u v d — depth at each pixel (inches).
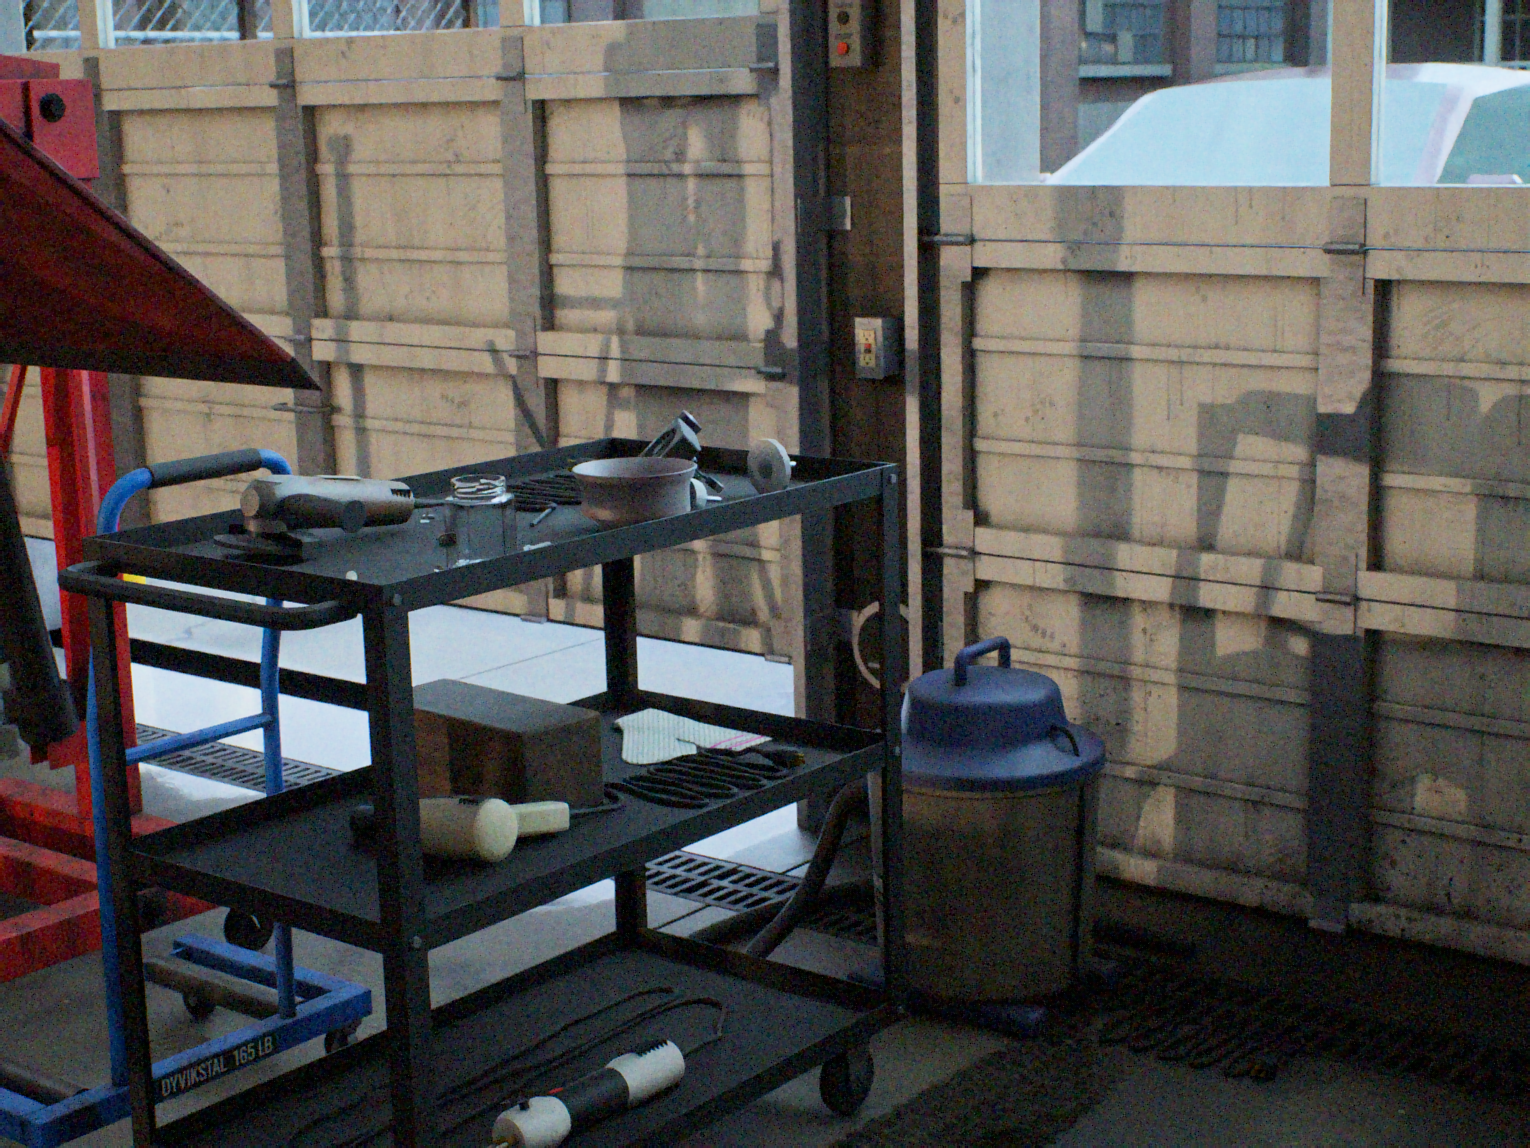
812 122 169.97
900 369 169.27
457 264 193.52
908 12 158.11
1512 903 145.46
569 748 114.23
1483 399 141.04
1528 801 143.66
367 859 109.27
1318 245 144.57
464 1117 114.70
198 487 220.08
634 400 183.88
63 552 154.97
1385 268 142.10
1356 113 141.55
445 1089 117.96
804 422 170.54
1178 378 153.65
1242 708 154.92
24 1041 139.57
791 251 167.79
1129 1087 129.25
